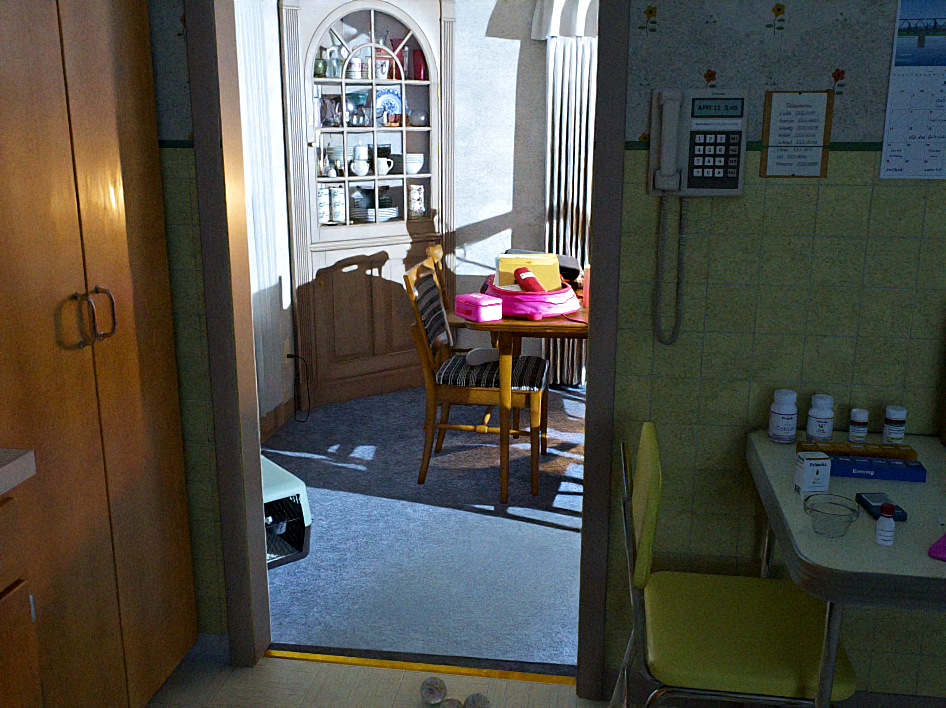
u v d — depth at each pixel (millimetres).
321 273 4585
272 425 4361
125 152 1951
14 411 1616
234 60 2202
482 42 4775
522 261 3541
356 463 3954
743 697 1674
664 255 2002
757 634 1786
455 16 4764
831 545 1520
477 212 4993
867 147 1938
